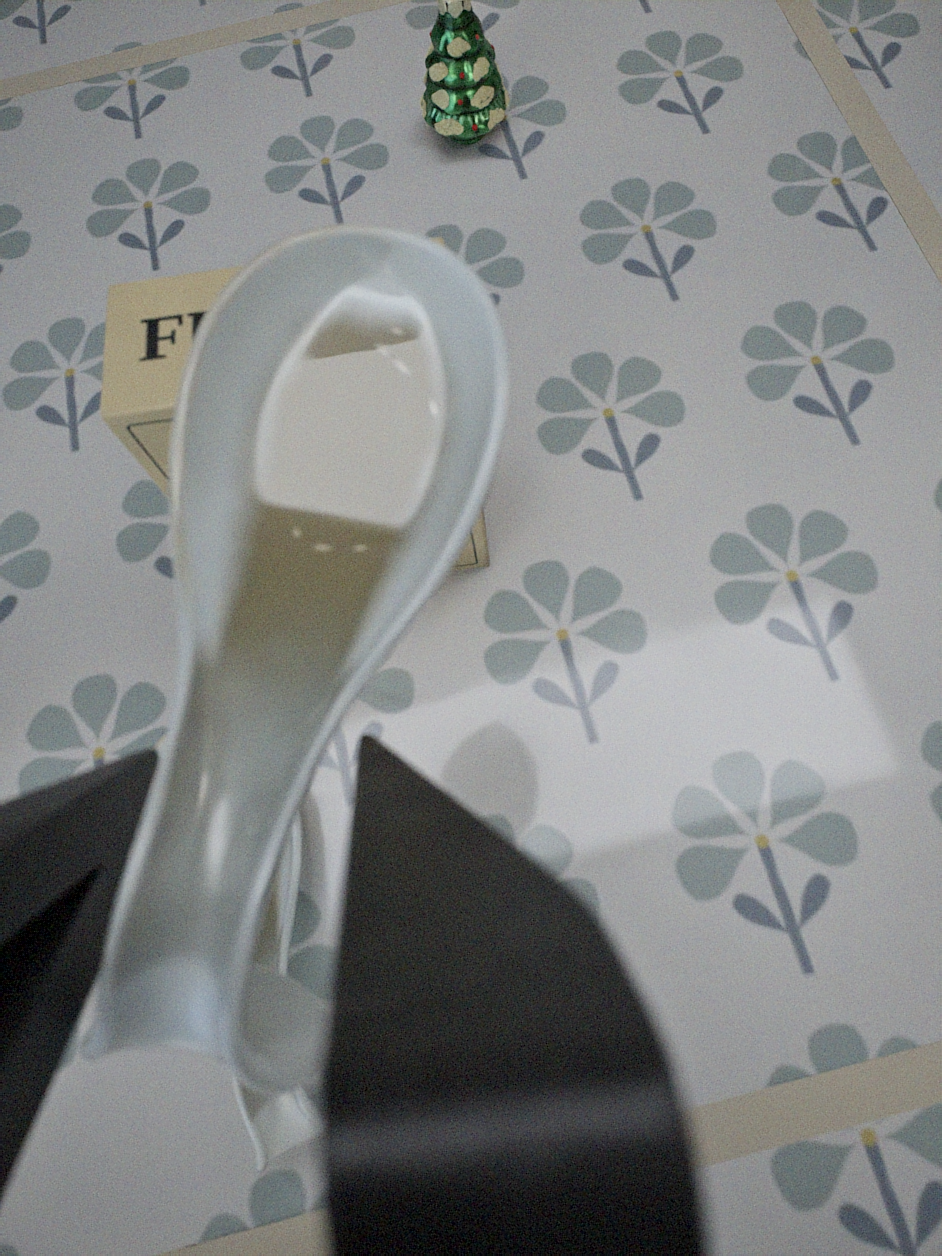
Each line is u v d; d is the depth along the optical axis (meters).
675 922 0.254
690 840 0.263
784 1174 0.230
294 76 0.399
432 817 0.084
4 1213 0.241
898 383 0.314
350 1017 0.052
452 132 0.358
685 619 0.288
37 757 0.289
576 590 0.295
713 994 0.247
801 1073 0.238
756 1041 0.242
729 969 0.249
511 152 0.371
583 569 0.298
